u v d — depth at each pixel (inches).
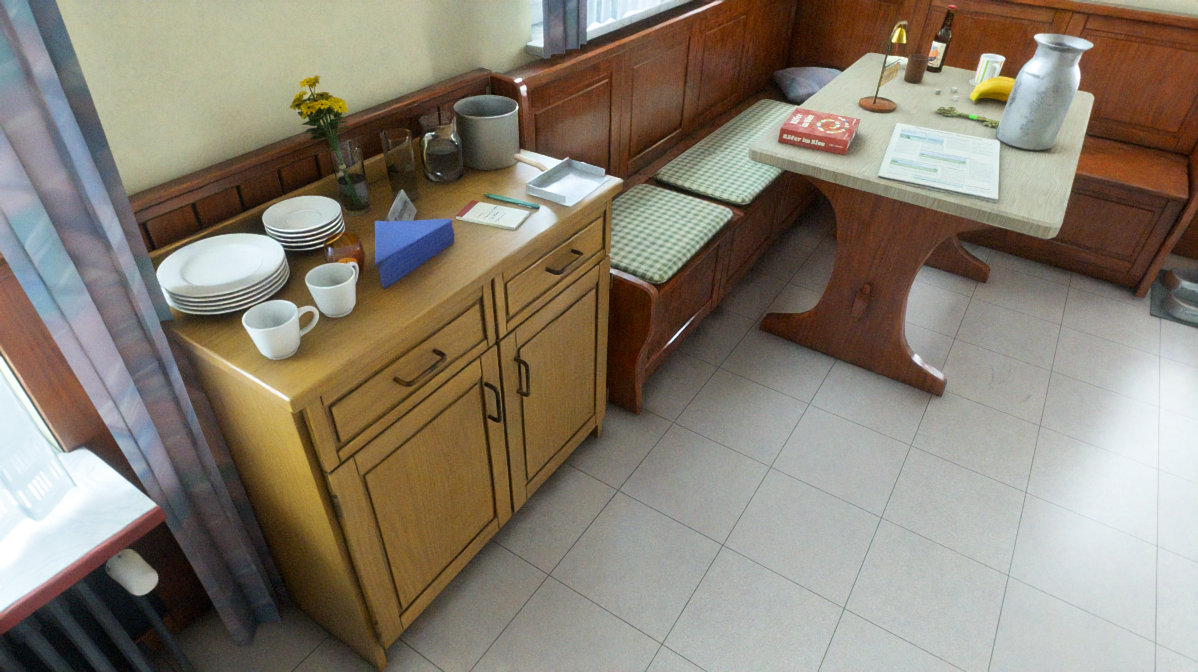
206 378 47.43
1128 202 108.48
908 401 91.64
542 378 65.97
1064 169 78.97
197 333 44.71
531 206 59.37
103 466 48.92
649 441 84.66
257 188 55.00
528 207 59.49
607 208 64.91
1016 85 81.51
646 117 100.30
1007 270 118.54
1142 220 108.50
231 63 50.51
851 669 62.94
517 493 69.82
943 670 63.08
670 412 88.77
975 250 123.63
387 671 61.64
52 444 50.55
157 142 48.12
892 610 67.69
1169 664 64.05
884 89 99.59
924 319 106.47
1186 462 84.29
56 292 39.02
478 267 51.86
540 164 63.41
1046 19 115.82
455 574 64.89
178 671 61.09
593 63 82.77
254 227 53.83
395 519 53.84
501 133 63.42
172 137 48.85
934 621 66.88
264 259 48.18
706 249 86.29
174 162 49.56
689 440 84.97
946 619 67.08
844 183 77.57
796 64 141.89
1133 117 116.12
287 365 42.48
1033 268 119.31
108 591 56.89
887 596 68.88
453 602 67.10
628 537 73.57
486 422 60.33
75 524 45.03
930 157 79.37
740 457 83.00
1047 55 77.97
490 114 67.60
